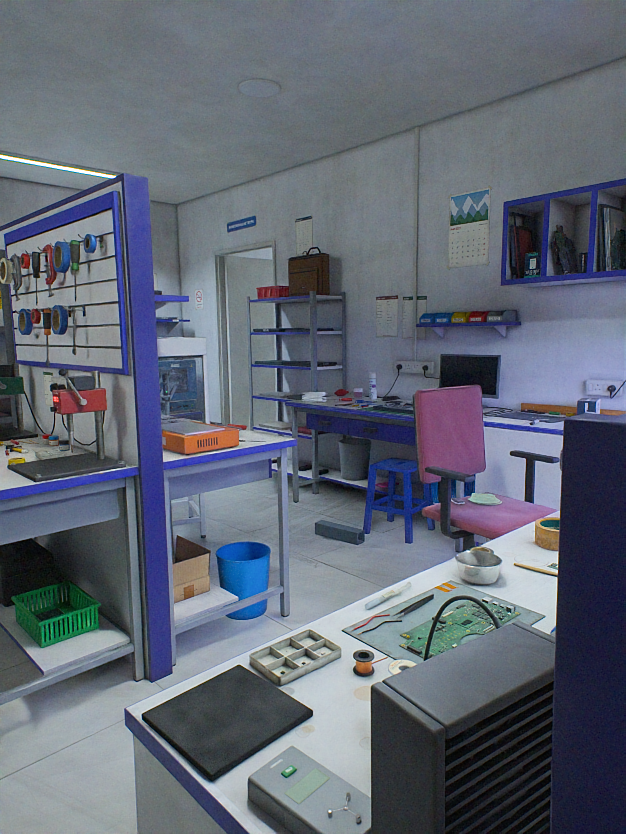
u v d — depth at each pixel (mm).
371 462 4672
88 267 2179
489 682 488
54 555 2841
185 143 4326
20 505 1868
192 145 4373
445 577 1220
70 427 2073
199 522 4025
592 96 3226
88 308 2218
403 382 4355
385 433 3728
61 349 2455
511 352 3709
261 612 2689
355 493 4687
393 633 992
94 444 2363
